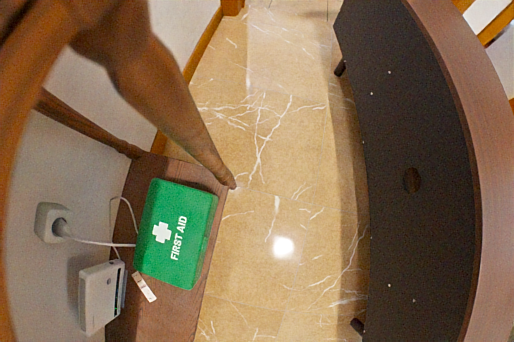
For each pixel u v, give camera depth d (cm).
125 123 44.9
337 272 61.1
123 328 36.2
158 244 35.1
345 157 69.7
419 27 26.2
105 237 43.5
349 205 66.1
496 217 17.0
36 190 21.0
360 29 49.1
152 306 38.6
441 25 25.9
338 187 67.3
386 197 45.3
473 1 27.0
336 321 56.9
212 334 55.1
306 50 79.6
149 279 40.1
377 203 49.4
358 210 65.8
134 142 51.2
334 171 68.5
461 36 26.3
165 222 36.1
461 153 22.2
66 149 27.4
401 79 36.3
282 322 56.9
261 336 55.5
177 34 54.7
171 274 33.9
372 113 50.8
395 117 40.6
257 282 60.0
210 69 75.9
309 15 85.7
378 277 44.5
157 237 35.3
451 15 28.6
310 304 58.5
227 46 78.8
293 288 59.8
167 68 8.2
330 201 66.2
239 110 72.2
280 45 79.7
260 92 74.0
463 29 27.7
